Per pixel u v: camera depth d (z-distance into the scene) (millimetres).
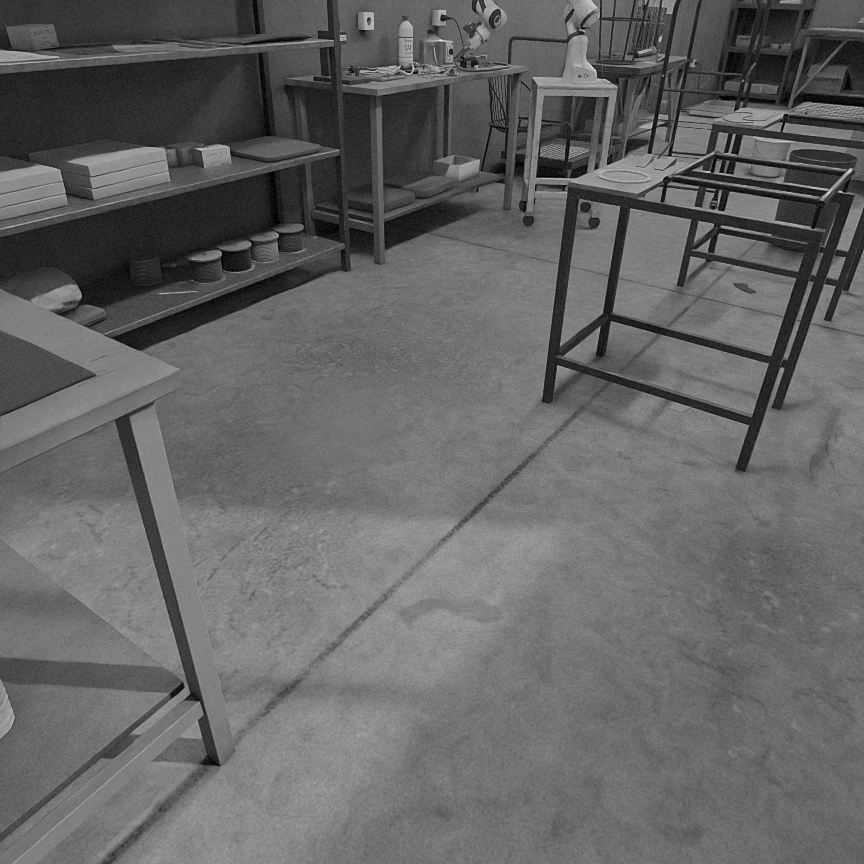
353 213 3733
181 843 1224
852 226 4450
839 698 1497
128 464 971
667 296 3401
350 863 1201
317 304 3242
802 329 2343
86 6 2649
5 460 758
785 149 5414
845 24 8603
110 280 3045
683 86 5417
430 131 4617
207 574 1773
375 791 1308
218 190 3411
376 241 3643
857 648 1611
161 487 990
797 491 2107
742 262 3293
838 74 8359
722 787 1326
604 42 6229
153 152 2611
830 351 2920
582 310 3238
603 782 1331
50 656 1289
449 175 4360
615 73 5614
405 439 2307
